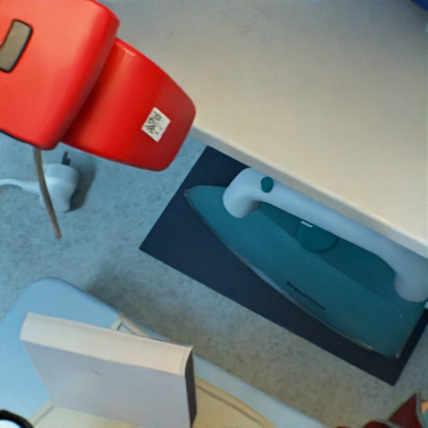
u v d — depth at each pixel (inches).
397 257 39.90
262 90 27.22
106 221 46.74
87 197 47.22
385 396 43.36
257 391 39.94
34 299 41.47
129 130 19.63
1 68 17.29
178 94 20.37
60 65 17.35
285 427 39.28
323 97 27.13
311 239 42.52
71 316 41.17
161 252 45.90
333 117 26.88
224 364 44.02
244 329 44.64
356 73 27.42
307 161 26.37
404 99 27.09
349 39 27.86
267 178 40.86
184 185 47.20
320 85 27.27
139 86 19.45
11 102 17.37
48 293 41.57
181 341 44.45
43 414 39.51
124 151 19.75
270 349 44.27
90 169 47.79
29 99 17.37
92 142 19.36
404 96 27.13
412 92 27.18
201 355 44.19
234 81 27.34
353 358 43.86
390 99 27.09
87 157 48.05
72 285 41.83
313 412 43.13
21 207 47.05
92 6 17.37
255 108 27.01
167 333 44.60
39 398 39.81
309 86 27.26
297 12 28.22
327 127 26.77
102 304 41.44
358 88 27.23
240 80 27.35
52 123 17.46
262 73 27.43
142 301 45.20
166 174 47.65
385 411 43.09
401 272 40.28
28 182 46.52
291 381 43.69
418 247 25.73
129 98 19.41
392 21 28.10
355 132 26.70
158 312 44.99
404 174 26.21
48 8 17.33
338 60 27.59
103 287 45.47
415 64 27.53
